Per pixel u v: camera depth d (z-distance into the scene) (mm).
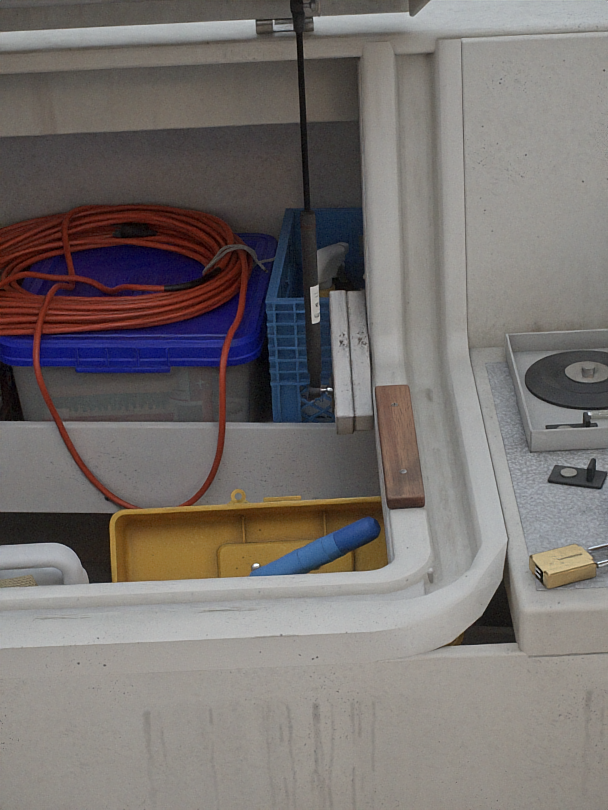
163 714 1966
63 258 2883
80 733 1975
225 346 2578
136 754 1989
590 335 2400
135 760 1993
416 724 1977
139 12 2314
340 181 2893
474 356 2414
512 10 2381
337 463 2648
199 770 2000
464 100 2337
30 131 2550
